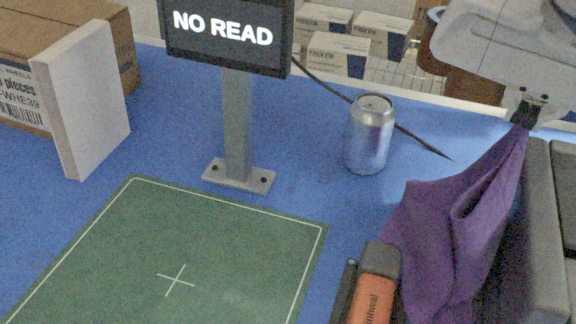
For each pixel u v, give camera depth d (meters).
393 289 0.544
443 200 0.564
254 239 0.636
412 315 0.538
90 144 0.704
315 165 0.761
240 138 0.661
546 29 0.365
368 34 1.466
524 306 0.402
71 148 0.666
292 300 0.569
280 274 0.596
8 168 0.719
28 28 0.734
